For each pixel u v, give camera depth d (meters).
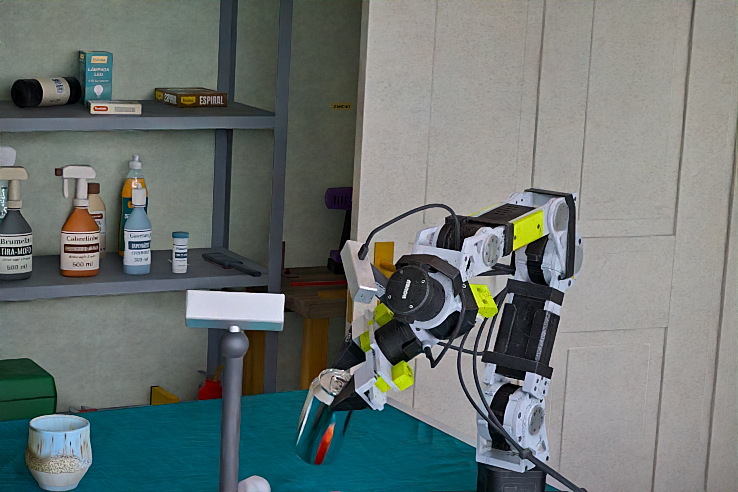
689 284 3.739
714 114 3.682
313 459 2.324
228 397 1.619
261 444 2.723
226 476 1.633
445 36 3.404
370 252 3.422
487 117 3.474
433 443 2.776
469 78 3.442
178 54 4.125
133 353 4.213
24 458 2.594
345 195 4.278
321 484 2.547
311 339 3.997
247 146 4.255
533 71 3.502
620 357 3.710
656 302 3.714
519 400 2.388
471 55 3.434
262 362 4.307
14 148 3.977
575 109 3.557
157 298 4.216
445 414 3.565
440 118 3.433
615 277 3.660
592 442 3.722
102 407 4.200
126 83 4.076
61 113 3.748
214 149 4.215
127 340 4.199
